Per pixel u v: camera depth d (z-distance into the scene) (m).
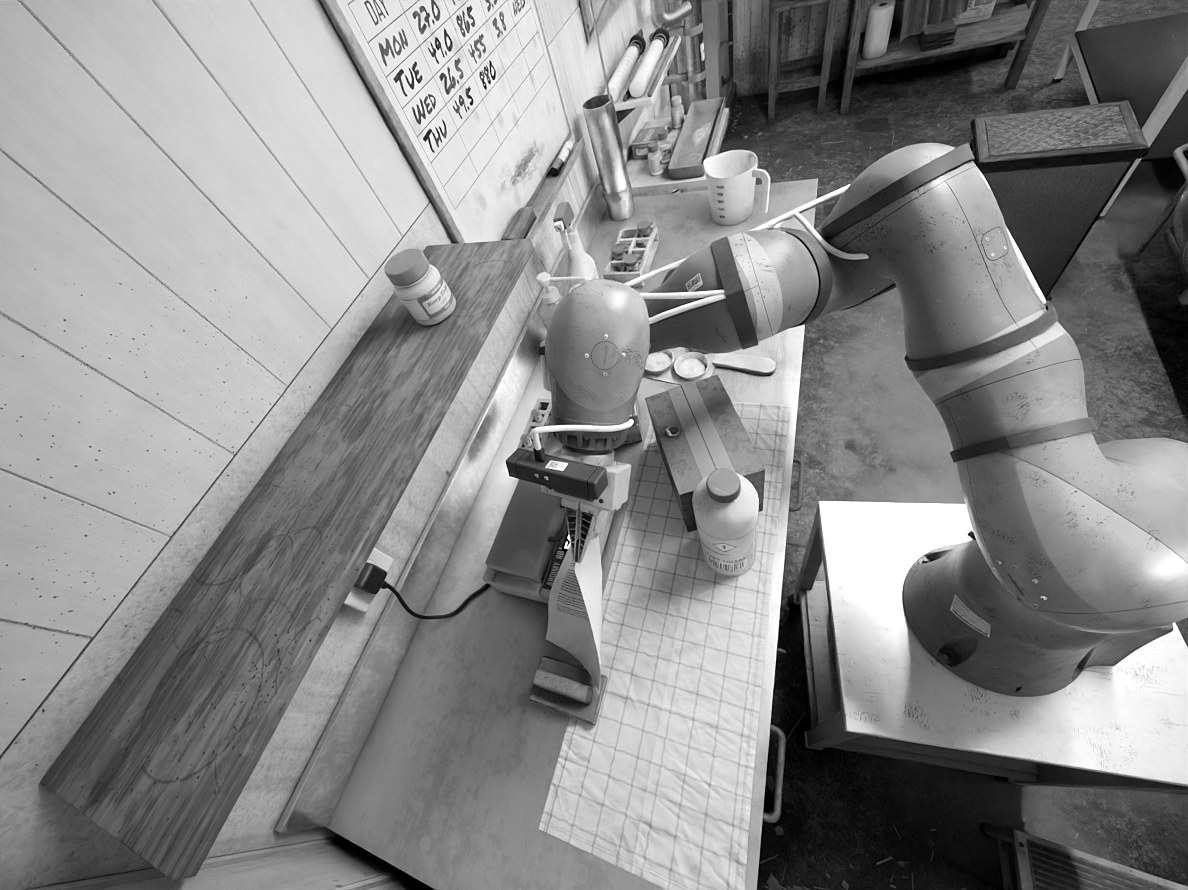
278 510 0.535
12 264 0.383
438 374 0.595
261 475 0.578
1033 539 0.477
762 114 3.296
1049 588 0.474
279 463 0.581
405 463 0.524
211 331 0.515
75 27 0.403
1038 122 1.565
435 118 0.768
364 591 0.700
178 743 0.409
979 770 1.054
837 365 1.984
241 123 0.524
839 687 0.813
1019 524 0.487
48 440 0.410
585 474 0.530
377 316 0.710
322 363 0.639
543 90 1.061
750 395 0.933
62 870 0.447
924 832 1.166
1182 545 0.427
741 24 3.180
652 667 0.707
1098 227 2.022
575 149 1.129
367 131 0.670
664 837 0.596
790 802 1.260
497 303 0.656
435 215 0.808
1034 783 1.042
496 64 0.899
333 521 0.504
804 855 1.198
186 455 0.505
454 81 0.800
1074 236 1.621
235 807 0.590
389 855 0.665
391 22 0.674
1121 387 1.630
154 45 0.451
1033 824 1.127
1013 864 1.101
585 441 0.581
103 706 0.451
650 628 0.738
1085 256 1.959
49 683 0.426
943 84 2.912
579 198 1.318
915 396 1.812
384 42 0.666
